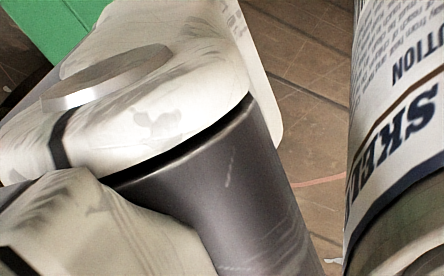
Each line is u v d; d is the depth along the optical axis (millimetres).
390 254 119
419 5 143
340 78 268
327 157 301
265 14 251
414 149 124
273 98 70
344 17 247
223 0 65
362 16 170
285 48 261
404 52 140
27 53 279
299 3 246
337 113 281
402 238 117
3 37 275
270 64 267
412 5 145
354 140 152
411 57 137
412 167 123
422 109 127
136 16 57
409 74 135
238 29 66
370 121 144
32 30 197
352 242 137
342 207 324
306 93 276
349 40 254
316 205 326
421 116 127
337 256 353
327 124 287
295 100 279
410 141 126
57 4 189
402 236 117
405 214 121
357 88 159
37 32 197
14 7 192
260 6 249
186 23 52
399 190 124
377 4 160
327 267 361
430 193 117
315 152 300
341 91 273
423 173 120
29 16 194
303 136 293
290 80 272
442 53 130
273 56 264
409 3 146
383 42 150
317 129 289
